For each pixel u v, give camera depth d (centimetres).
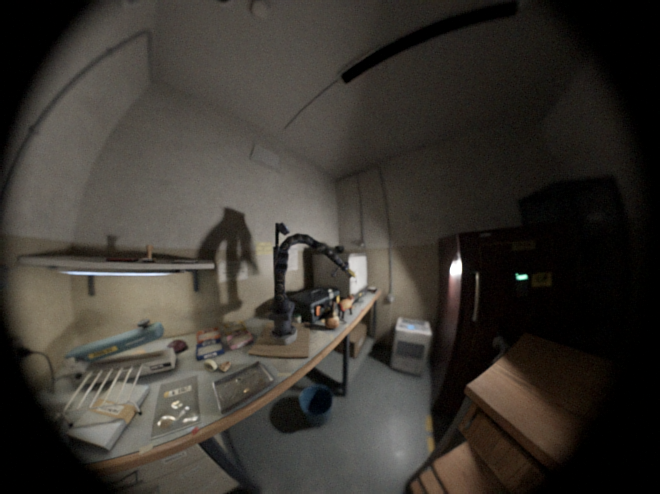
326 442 29.1
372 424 38.6
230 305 67.3
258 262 89.7
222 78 40.7
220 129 65.4
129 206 26.3
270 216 102.6
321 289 102.6
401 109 73.5
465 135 76.9
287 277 109.7
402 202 132.1
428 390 52.5
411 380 68.5
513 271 28.7
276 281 59.5
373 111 80.6
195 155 54.2
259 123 87.7
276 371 34.9
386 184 145.9
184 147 47.6
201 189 59.6
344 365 72.4
